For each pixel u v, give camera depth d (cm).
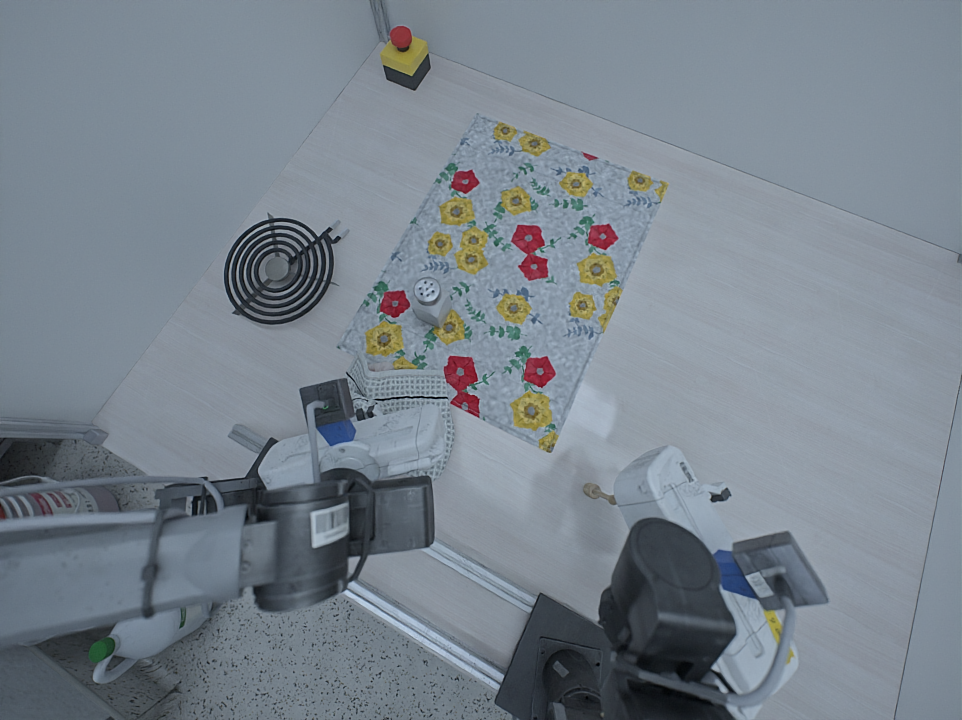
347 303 64.5
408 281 64.9
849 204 65.9
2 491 25.6
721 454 57.0
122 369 60.9
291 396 60.5
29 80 38.4
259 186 68.8
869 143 56.7
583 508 55.4
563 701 39.3
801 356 60.6
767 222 67.0
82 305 51.7
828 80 52.4
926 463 56.1
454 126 73.8
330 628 115.6
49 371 51.6
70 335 52.0
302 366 61.8
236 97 57.9
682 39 56.2
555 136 72.7
